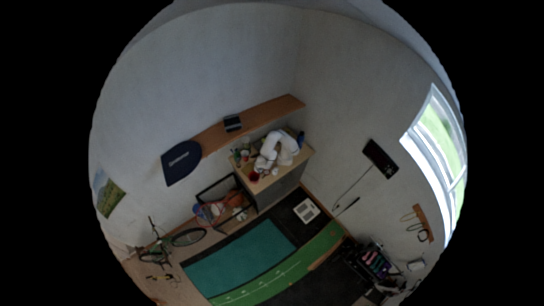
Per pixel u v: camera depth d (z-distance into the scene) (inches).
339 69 33.47
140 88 16.67
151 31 6.62
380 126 32.85
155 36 9.47
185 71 23.76
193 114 34.51
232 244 68.06
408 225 32.90
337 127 47.14
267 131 64.81
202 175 54.86
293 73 47.88
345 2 7.11
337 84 37.42
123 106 14.63
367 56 23.74
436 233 16.65
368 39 19.60
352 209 60.86
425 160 26.64
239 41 26.56
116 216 22.21
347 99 37.75
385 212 43.18
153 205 41.66
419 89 16.21
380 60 21.44
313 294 51.77
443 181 20.12
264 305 46.47
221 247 66.21
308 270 61.77
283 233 74.54
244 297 48.80
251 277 57.73
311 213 80.88
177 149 35.14
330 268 62.02
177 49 17.56
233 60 30.44
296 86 51.61
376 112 31.80
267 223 77.07
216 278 53.89
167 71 20.00
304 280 58.07
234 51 28.33
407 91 19.99
